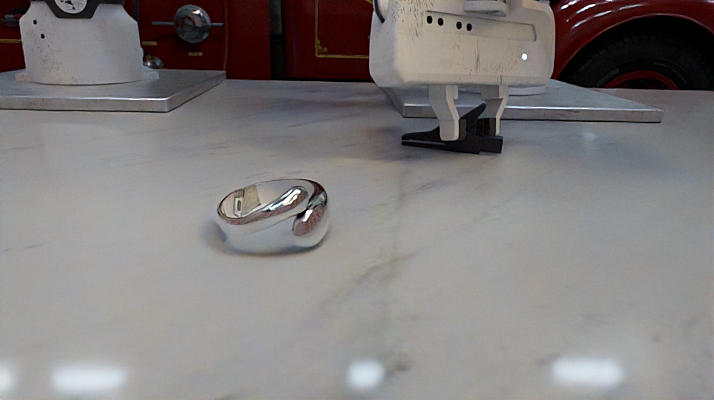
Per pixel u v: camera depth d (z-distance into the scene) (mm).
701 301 207
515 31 428
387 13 357
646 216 298
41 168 354
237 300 197
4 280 206
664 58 2456
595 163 411
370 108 636
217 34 2585
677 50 2447
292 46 2556
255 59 2640
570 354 171
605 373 162
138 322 181
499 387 154
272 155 405
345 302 198
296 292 204
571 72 2490
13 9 2363
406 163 394
